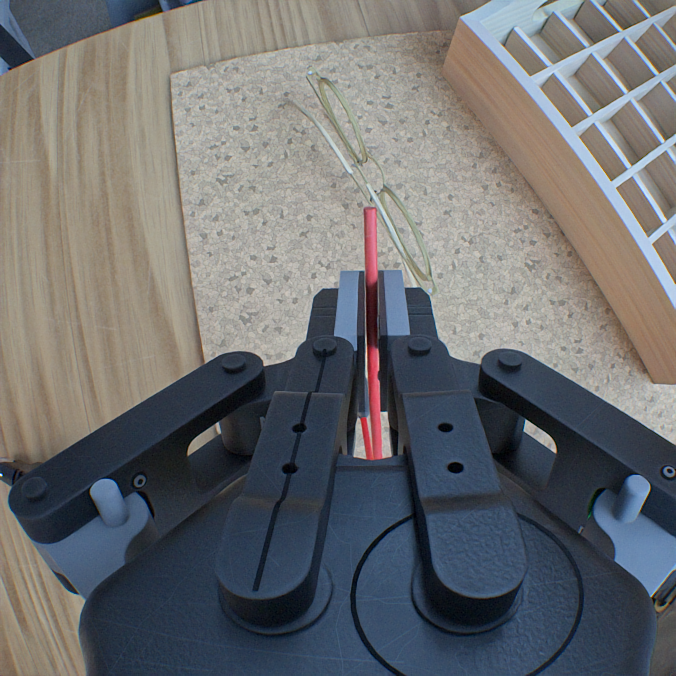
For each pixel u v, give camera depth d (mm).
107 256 297
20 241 298
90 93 305
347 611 63
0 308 295
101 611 61
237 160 296
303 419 87
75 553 77
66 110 304
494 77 252
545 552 68
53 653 278
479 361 289
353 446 118
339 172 296
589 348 289
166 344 293
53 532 77
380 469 85
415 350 110
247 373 108
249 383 106
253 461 79
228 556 62
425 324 131
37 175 301
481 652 56
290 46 306
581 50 270
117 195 299
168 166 301
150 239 297
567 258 293
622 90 262
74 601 282
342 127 298
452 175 296
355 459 89
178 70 305
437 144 297
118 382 292
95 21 1110
